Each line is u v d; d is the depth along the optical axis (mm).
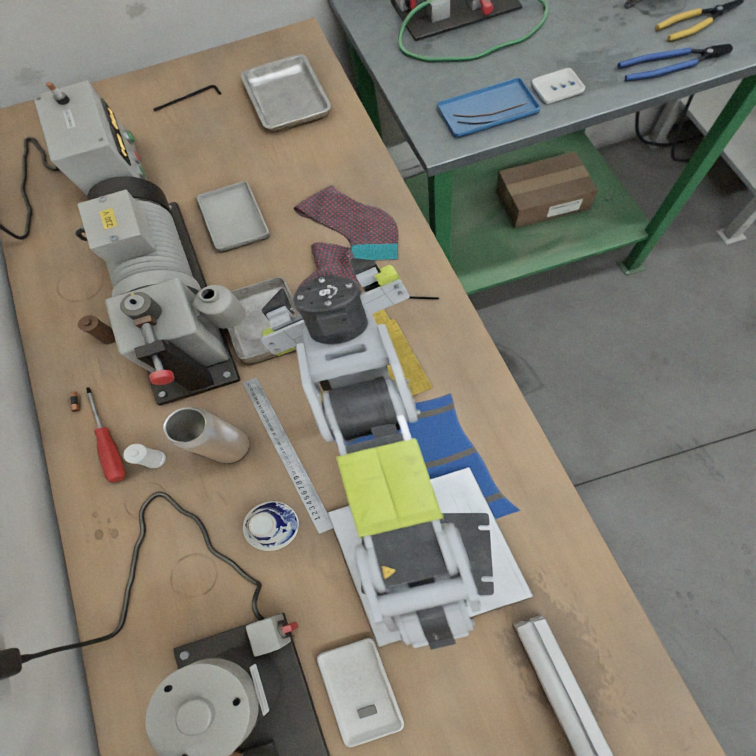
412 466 451
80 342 996
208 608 822
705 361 1803
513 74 1120
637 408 1769
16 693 698
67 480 909
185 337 823
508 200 1748
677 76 1081
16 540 803
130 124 1165
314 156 1094
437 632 457
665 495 1673
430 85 1130
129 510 883
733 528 1626
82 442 930
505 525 825
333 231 1030
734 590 1571
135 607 832
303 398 922
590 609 777
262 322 975
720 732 1465
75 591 848
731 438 1713
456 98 1100
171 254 903
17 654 629
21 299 1039
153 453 873
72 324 1011
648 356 1825
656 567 1608
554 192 1698
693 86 1077
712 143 1336
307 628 801
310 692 773
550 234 1763
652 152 2095
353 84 1509
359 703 761
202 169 1108
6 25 1135
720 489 1665
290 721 755
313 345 499
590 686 747
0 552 766
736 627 1541
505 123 1081
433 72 1141
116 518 881
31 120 1192
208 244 1045
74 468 915
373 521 437
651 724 727
